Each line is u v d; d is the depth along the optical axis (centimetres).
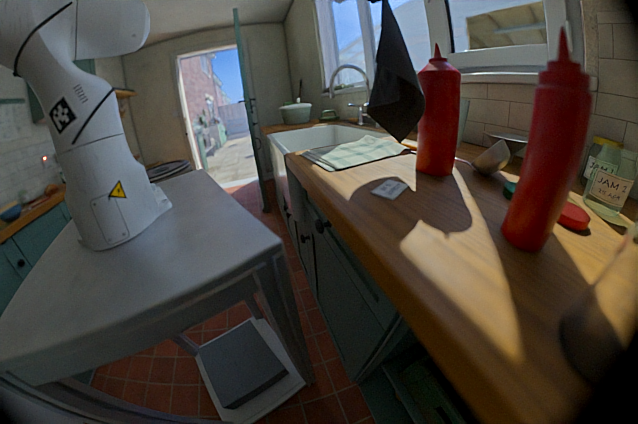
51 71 8.7
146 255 16.1
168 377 47.1
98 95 14.8
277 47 222.2
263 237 18.5
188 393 42.2
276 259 18.0
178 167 123.4
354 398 41.0
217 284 14.0
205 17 157.6
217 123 630.3
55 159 77.1
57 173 78.8
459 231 14.7
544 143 7.0
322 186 30.1
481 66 37.8
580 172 12.7
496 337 5.0
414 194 23.4
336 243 36.9
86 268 12.8
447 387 15.9
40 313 5.6
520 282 7.1
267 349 50.7
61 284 9.6
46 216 43.3
